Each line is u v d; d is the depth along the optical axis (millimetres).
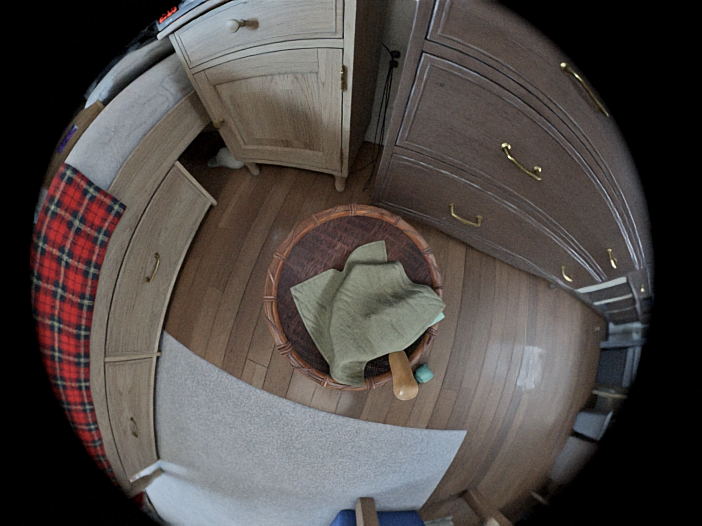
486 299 556
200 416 428
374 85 431
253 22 110
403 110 225
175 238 483
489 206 345
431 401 472
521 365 486
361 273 485
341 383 380
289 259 411
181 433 394
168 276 487
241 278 565
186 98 280
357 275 487
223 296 549
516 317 537
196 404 440
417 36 99
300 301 448
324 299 507
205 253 586
